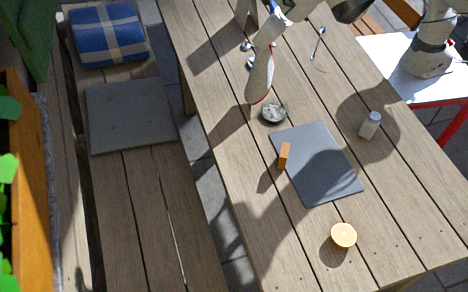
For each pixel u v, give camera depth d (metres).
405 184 1.225
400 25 2.942
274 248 1.069
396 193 1.203
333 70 1.505
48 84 1.256
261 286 1.010
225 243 1.851
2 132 0.839
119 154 1.551
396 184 1.222
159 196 1.457
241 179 1.188
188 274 1.300
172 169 1.529
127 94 1.690
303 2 0.984
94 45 1.765
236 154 1.241
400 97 1.445
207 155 2.136
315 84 1.453
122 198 1.441
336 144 1.291
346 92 1.441
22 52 0.987
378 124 1.274
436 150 1.313
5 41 1.141
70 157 1.269
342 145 1.296
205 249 1.352
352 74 1.499
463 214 1.179
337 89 1.447
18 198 0.726
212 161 2.115
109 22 1.877
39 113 1.016
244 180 1.187
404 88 1.565
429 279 1.834
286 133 1.302
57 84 1.405
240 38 1.571
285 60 1.517
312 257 1.063
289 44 1.574
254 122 1.324
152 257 1.324
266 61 1.240
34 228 0.758
